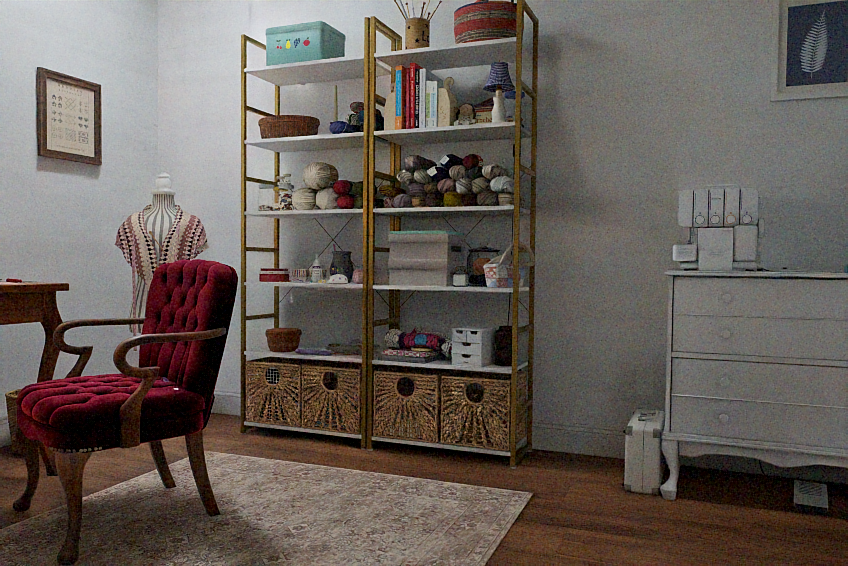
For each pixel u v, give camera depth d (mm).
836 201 2713
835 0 2683
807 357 2338
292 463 2895
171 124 3943
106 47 3630
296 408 3272
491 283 2906
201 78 3855
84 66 3506
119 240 3416
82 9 3487
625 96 3002
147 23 3888
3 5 3100
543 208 3151
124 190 3762
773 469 2810
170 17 3925
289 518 2276
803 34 2728
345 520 2263
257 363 3343
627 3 2988
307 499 2459
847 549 2086
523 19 2969
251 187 3749
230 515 2298
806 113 2744
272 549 2030
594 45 3045
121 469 2809
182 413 2131
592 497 2528
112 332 3708
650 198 2975
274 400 3319
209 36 3826
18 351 3205
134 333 3378
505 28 2901
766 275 2363
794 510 2415
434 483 2655
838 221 2712
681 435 2488
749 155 2825
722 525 2269
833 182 2715
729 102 2848
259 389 3345
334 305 3575
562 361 3137
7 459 2932
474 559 1975
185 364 2261
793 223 2772
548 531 2203
